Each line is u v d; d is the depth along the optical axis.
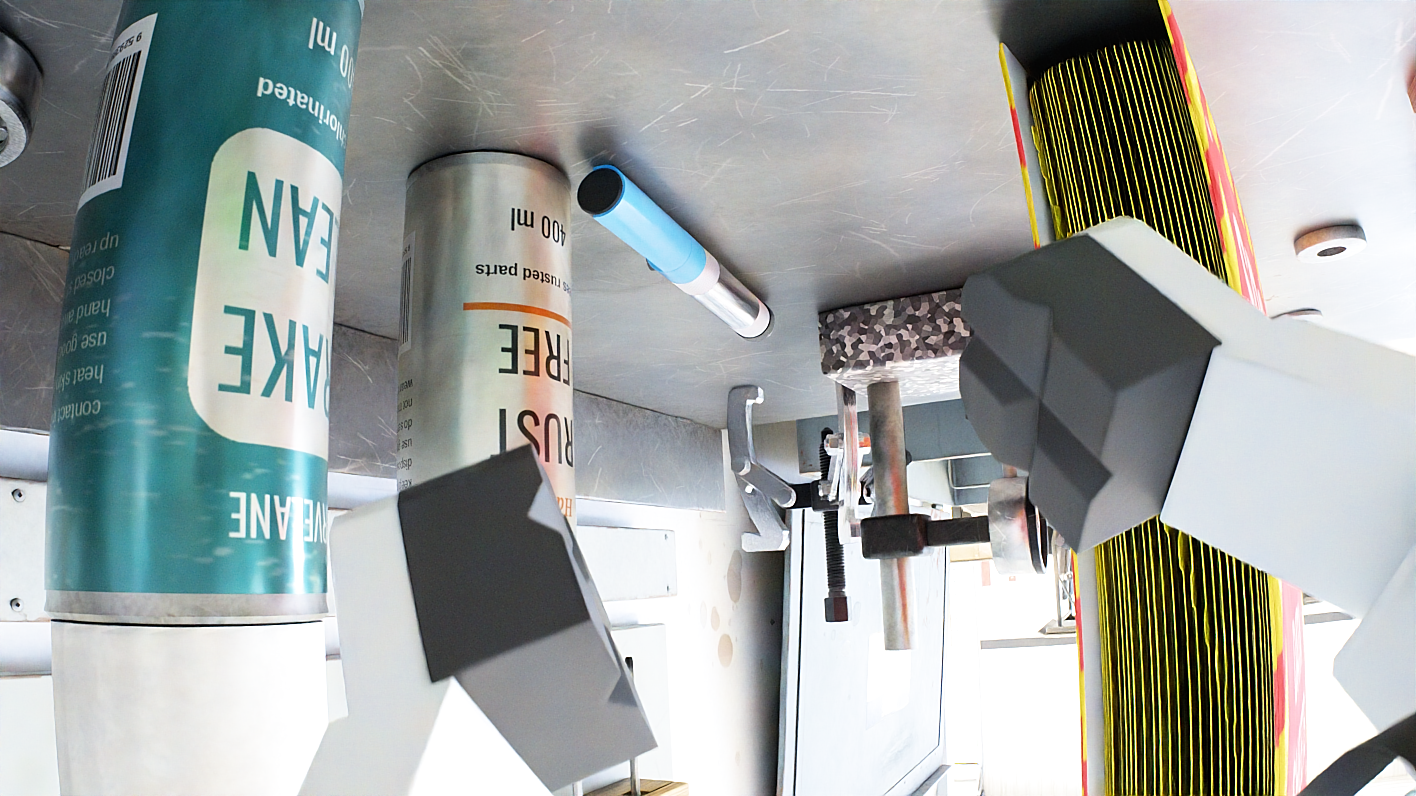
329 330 0.196
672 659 0.892
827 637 1.149
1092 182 0.235
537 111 0.286
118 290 0.157
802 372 0.700
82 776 0.143
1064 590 7.840
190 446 0.156
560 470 0.309
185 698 0.149
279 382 0.173
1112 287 0.058
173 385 0.156
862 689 1.281
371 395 0.522
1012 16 0.237
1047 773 14.485
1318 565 0.056
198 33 0.168
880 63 0.265
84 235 0.162
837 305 0.525
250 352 0.168
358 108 0.272
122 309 0.156
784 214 0.386
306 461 0.180
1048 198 0.256
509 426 0.296
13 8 0.186
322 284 0.191
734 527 1.059
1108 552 0.235
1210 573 0.218
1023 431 0.067
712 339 0.590
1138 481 0.060
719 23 0.242
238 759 0.154
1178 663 0.208
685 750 0.891
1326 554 0.054
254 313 0.169
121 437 0.152
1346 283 0.491
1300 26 0.228
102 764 0.142
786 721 1.020
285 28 0.180
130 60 0.168
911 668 1.539
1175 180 0.225
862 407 0.863
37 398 0.332
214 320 0.163
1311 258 0.422
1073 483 0.060
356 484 0.560
